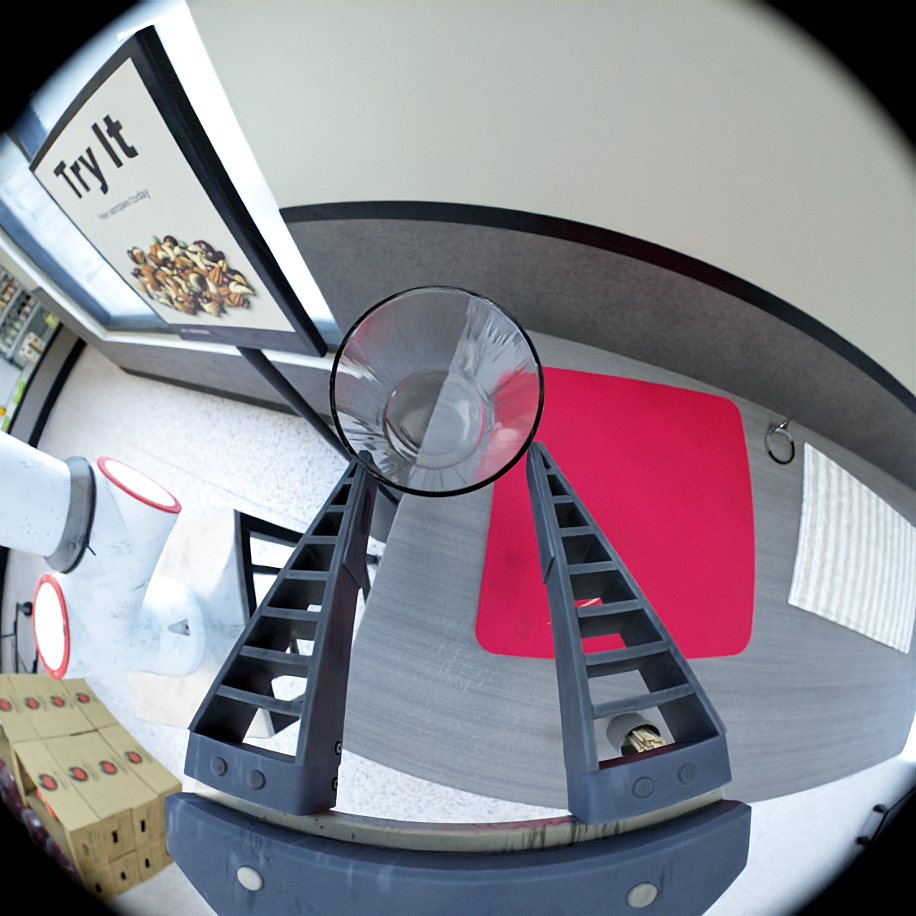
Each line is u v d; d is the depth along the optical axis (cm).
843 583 29.2
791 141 12.0
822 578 30.3
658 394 41.2
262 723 33.2
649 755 5.2
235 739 6.6
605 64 14.7
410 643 34.5
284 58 17.1
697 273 32.1
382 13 12.9
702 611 32.1
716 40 7.5
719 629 31.1
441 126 25.7
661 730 28.3
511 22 13.0
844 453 35.7
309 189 36.4
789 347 33.5
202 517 42.9
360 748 30.6
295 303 28.3
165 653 30.8
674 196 24.9
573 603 7.6
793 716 24.9
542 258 39.8
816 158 11.6
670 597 33.2
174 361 117.0
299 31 14.0
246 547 43.9
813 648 27.7
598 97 18.2
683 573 33.9
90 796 41.4
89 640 20.1
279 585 8.4
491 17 12.8
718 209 23.5
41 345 149.1
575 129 22.4
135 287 28.2
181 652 33.0
